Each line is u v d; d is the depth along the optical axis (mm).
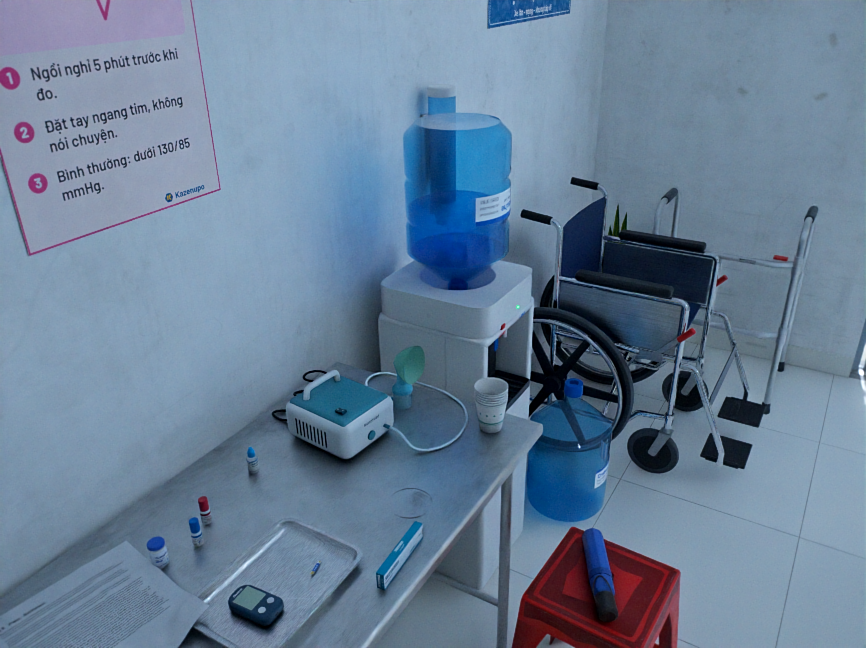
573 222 2638
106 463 1395
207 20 1370
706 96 3105
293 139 1644
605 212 2870
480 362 1823
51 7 1113
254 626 1172
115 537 1363
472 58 2257
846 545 2342
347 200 1867
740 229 3251
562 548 1739
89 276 1275
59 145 1172
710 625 2075
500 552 1810
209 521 1387
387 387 1820
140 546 1340
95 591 1245
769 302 3312
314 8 1610
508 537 1781
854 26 2740
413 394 1789
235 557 1311
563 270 2641
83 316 1282
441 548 1322
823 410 3030
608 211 3540
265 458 1570
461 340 1827
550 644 2026
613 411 3055
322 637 1152
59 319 1243
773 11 2856
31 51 1102
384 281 1924
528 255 3013
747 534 2396
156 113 1316
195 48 1357
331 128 1750
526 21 2515
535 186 2915
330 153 1767
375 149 1923
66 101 1166
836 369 3268
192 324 1506
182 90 1353
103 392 1353
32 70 1109
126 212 1307
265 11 1489
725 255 2811
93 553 1327
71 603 1223
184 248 1443
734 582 2215
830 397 3117
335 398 1590
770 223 3175
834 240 3069
